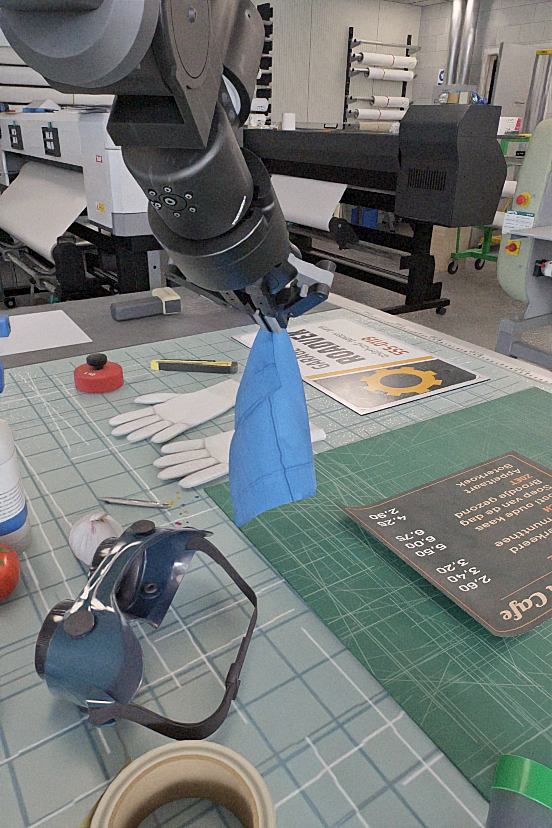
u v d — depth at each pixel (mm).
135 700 433
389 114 7772
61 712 423
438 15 7525
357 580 547
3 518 545
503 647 480
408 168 3793
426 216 3761
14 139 3541
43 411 856
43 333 1163
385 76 7520
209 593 532
